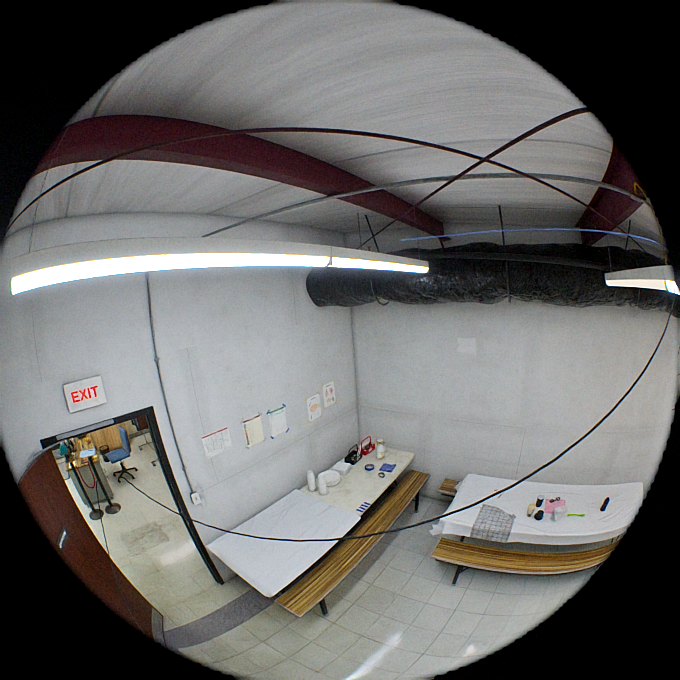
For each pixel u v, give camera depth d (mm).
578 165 800
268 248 973
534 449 2593
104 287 1539
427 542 2697
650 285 592
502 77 424
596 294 1525
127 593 1173
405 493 3098
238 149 924
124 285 1661
